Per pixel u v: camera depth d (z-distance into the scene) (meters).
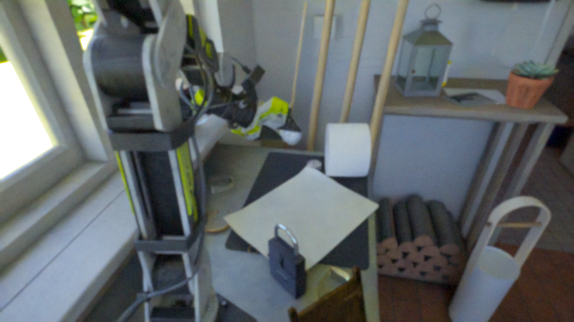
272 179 0.795
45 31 0.510
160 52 0.277
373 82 1.310
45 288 0.429
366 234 0.629
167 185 0.375
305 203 0.713
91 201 0.584
